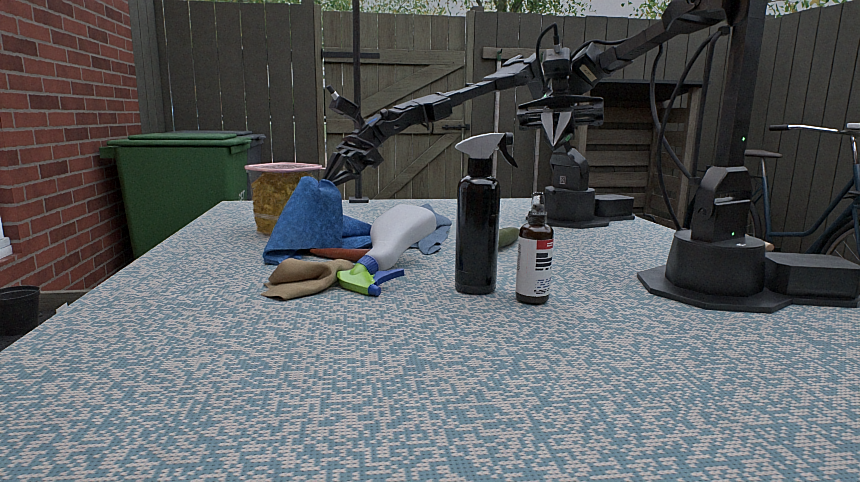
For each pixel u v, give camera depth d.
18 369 0.553
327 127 3.543
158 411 0.478
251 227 1.259
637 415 0.481
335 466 0.406
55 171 2.074
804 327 0.689
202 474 0.396
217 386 0.523
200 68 3.351
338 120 3.544
